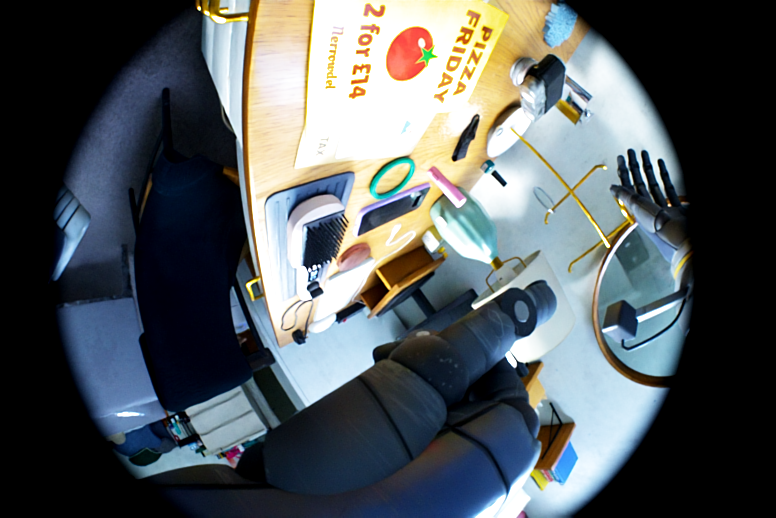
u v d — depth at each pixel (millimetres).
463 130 324
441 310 705
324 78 142
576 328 499
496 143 413
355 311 925
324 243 287
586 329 472
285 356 931
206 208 488
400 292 700
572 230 444
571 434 506
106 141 404
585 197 390
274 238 282
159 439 1472
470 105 274
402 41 139
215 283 623
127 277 704
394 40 136
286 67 123
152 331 405
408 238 636
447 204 494
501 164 533
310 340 997
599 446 442
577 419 528
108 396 395
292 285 433
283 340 773
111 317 557
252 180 195
